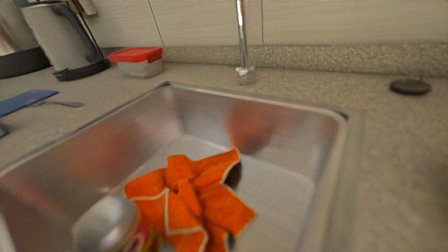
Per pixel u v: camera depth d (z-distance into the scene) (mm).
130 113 381
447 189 148
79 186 331
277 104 292
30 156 277
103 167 358
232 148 419
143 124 410
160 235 274
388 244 124
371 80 311
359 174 170
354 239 129
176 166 373
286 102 291
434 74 287
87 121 348
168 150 464
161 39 605
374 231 132
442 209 137
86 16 787
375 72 325
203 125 439
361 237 130
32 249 186
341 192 157
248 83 370
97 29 797
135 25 640
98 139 340
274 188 331
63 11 526
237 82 391
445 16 256
